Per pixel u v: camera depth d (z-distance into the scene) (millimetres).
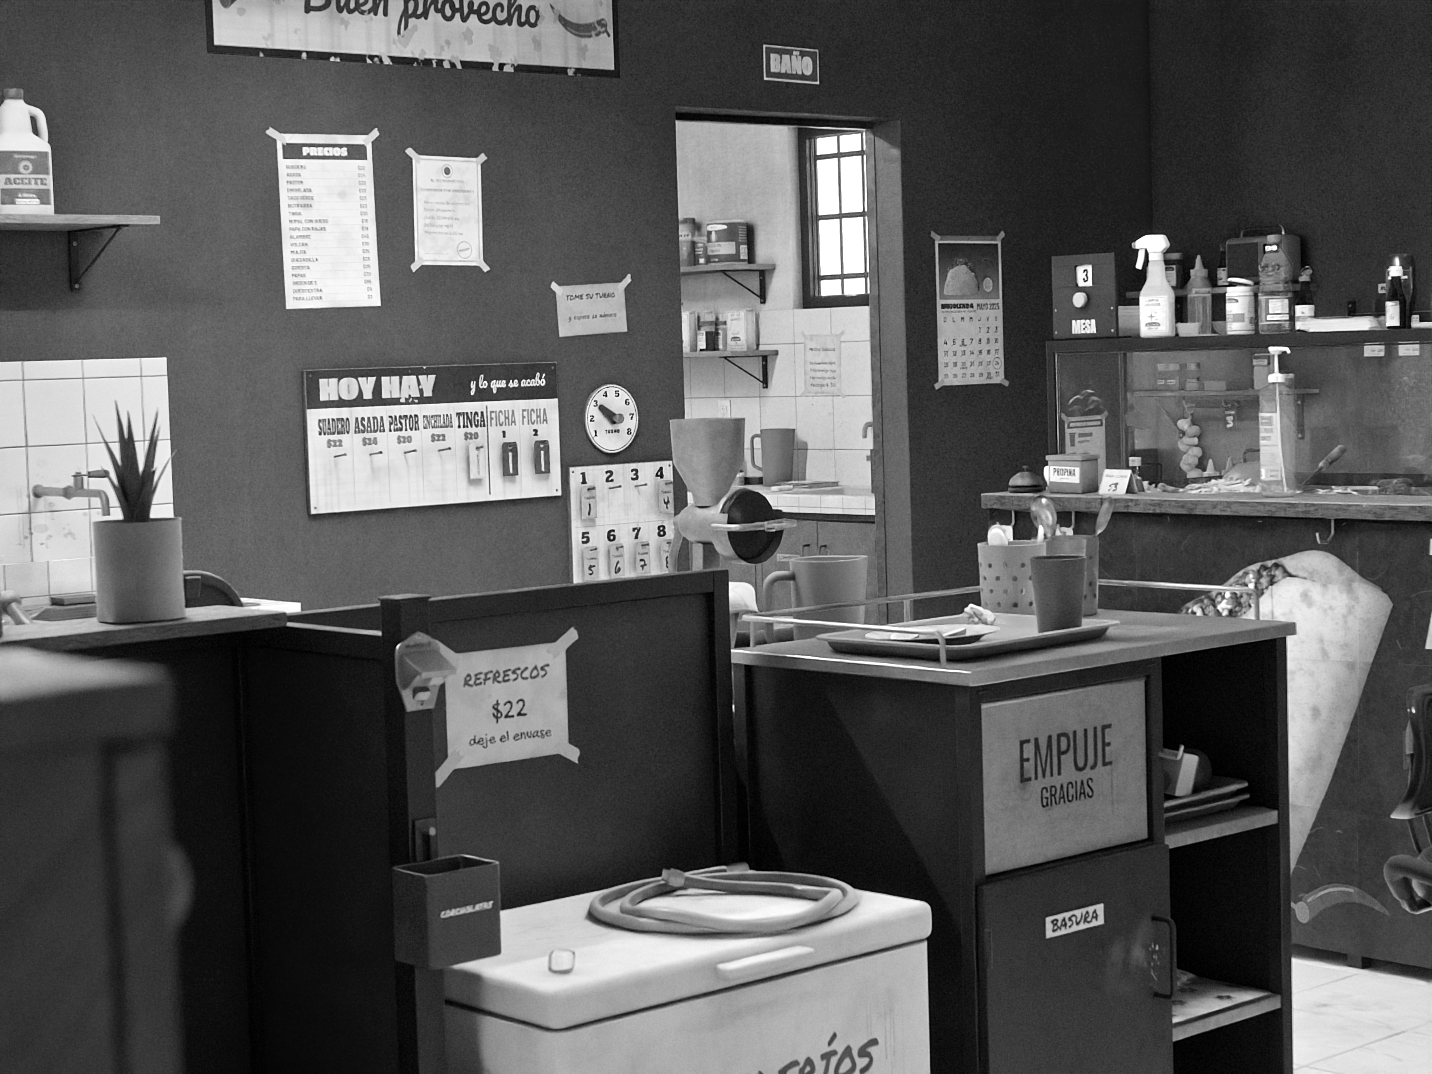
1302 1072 4920
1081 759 3594
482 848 3437
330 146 6540
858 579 4089
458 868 2955
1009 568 3963
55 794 508
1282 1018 3914
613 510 7171
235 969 3190
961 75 8076
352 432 6591
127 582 2971
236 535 6392
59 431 6063
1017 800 3507
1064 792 3572
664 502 7263
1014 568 3962
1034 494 6294
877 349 8034
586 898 3412
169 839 3123
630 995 2992
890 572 8063
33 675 528
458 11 6791
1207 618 3968
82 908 513
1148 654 3653
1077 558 3708
